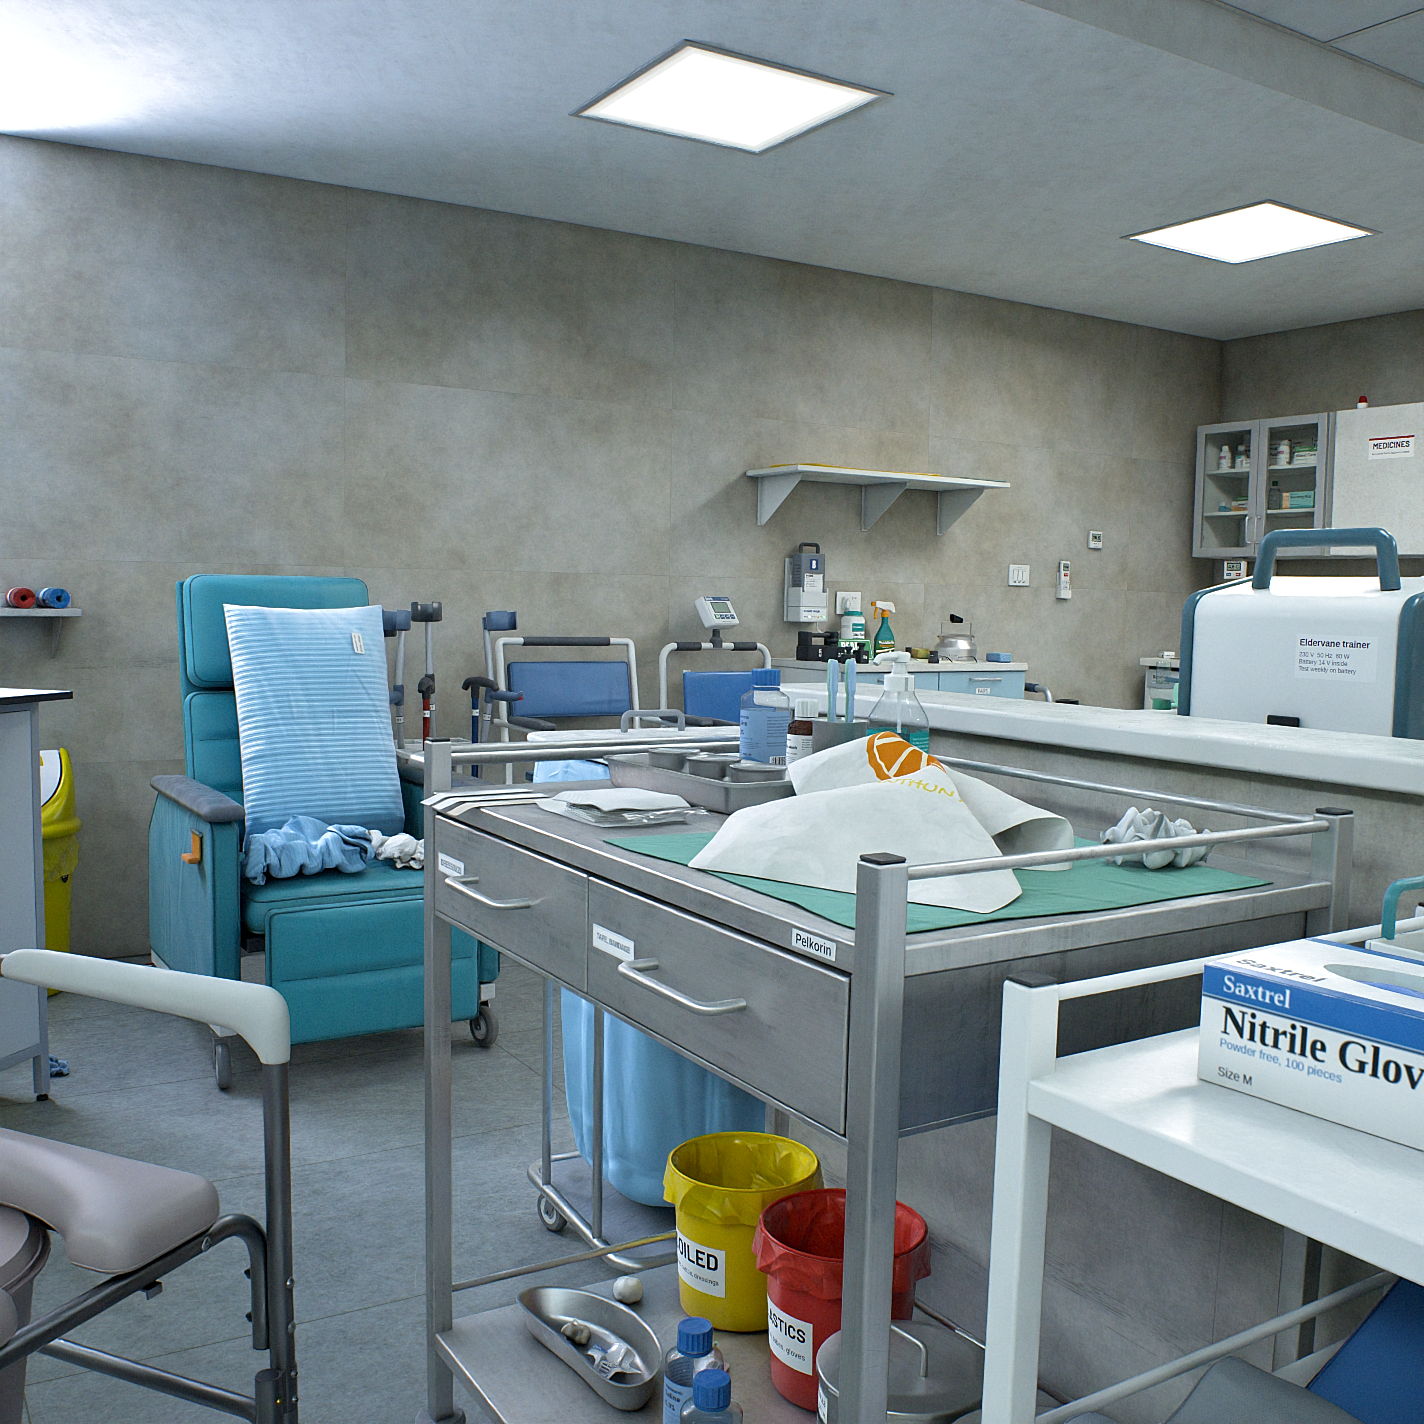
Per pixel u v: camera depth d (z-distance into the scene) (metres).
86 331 4.003
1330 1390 0.931
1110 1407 1.482
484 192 4.418
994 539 5.901
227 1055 3.092
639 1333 1.571
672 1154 1.695
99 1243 1.215
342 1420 1.859
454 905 1.508
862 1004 0.894
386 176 4.254
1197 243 4.814
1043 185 4.209
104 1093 3.059
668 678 5.126
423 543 4.597
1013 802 1.190
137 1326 2.081
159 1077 3.174
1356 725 1.524
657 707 5.112
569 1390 1.499
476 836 1.448
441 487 4.613
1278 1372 1.016
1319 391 6.128
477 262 4.610
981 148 3.880
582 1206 2.290
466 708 4.724
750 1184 1.766
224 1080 3.084
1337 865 1.129
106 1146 2.765
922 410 5.642
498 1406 1.464
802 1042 0.955
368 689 3.626
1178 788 1.391
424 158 4.072
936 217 4.602
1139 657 6.429
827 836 1.106
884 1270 0.907
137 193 4.041
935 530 5.728
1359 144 3.713
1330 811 1.132
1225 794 1.342
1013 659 6.014
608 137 3.862
